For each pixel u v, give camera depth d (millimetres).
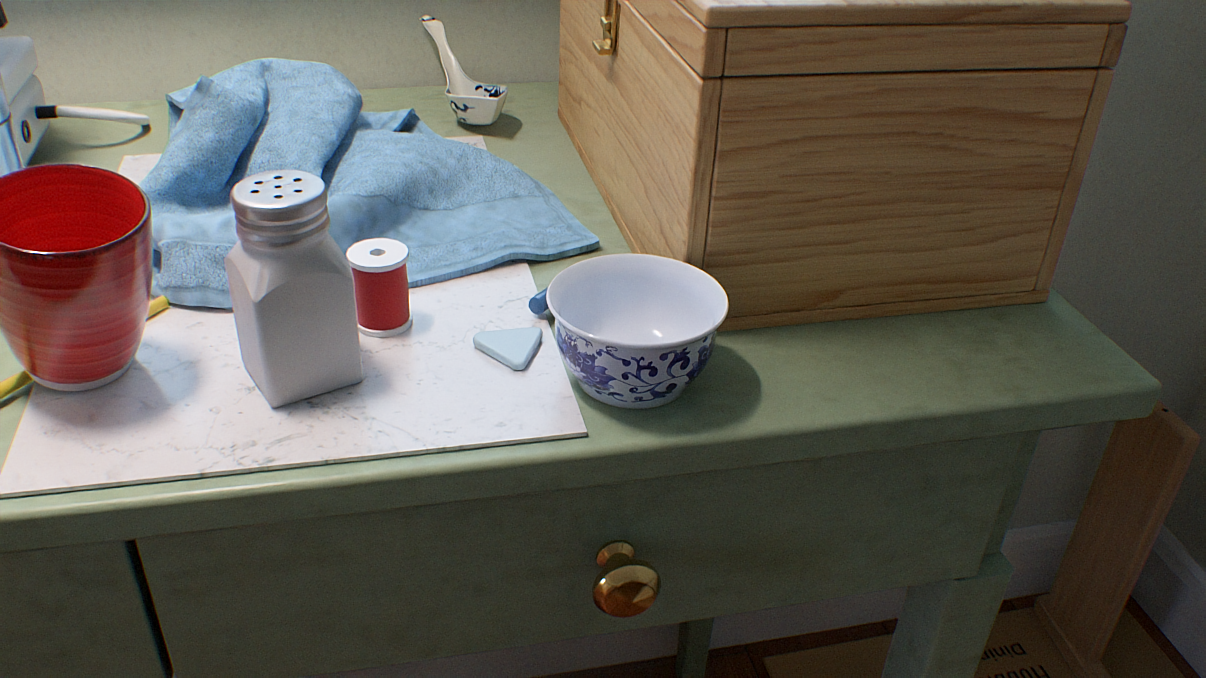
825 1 460
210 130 583
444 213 620
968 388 505
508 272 578
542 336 520
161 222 535
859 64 474
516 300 553
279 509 431
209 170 587
